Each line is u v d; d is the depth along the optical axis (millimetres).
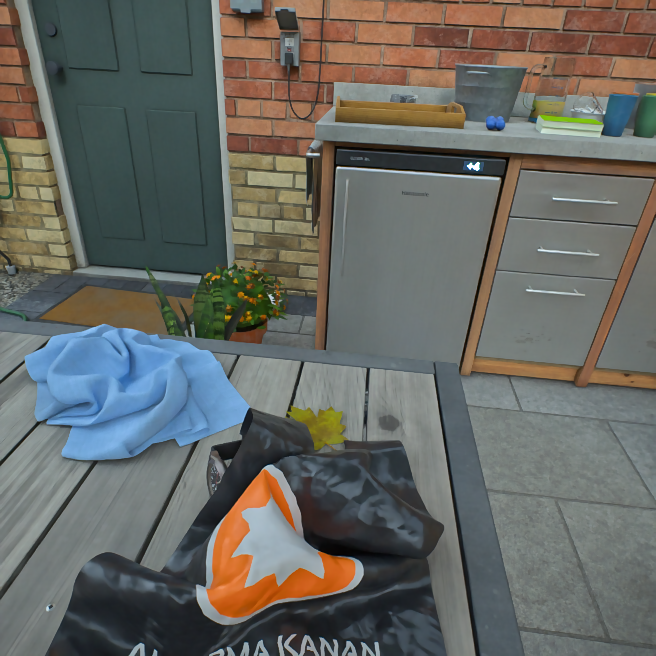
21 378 608
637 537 1311
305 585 341
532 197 1568
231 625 319
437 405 598
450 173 1536
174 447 516
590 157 1465
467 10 1825
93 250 2617
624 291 1701
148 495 460
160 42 2070
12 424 535
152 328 2135
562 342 1818
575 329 1786
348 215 1630
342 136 1513
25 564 402
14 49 2072
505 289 1738
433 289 1731
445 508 461
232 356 672
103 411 519
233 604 307
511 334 1825
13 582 381
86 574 317
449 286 1718
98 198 2457
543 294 1731
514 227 1623
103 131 2286
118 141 2301
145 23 2040
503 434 1647
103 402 547
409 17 1857
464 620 370
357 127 1495
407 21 1864
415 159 1519
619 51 1837
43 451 502
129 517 437
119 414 528
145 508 447
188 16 2015
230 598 305
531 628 1088
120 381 595
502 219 1616
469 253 1650
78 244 2575
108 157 2345
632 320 1743
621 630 1093
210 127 2228
